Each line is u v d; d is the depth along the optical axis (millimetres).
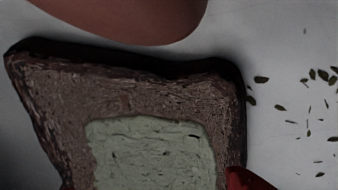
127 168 182
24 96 157
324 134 186
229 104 159
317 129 184
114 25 99
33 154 198
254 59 159
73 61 146
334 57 158
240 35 153
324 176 205
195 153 174
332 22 148
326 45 155
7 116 182
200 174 183
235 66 159
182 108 160
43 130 168
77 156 180
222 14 147
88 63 146
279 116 179
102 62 147
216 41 154
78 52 149
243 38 153
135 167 181
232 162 181
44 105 161
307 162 199
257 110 177
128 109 161
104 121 163
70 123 167
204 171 182
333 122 181
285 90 169
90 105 160
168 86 153
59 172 187
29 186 215
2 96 174
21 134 189
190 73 149
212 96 156
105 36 106
